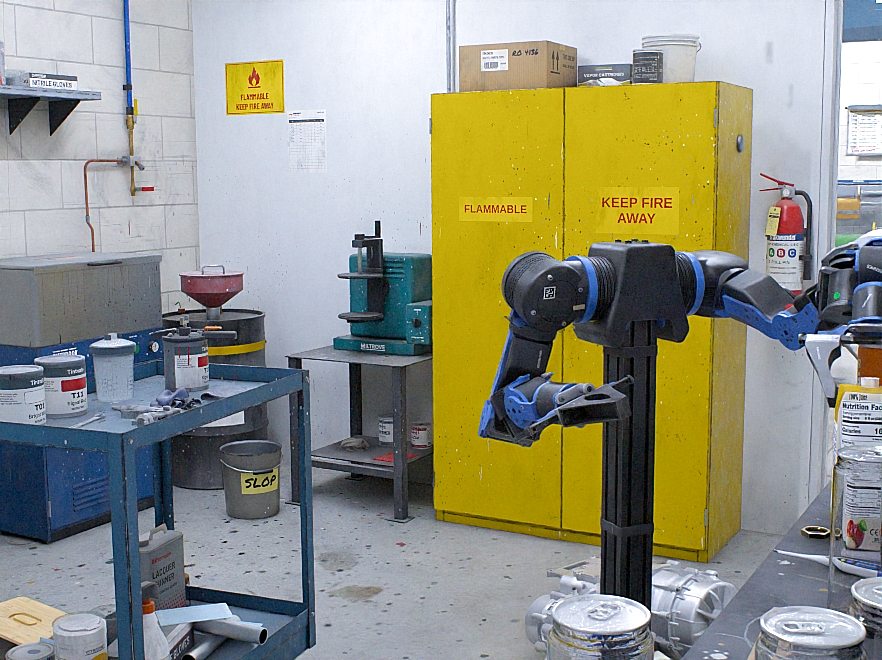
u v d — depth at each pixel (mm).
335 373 5189
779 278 4029
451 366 4347
